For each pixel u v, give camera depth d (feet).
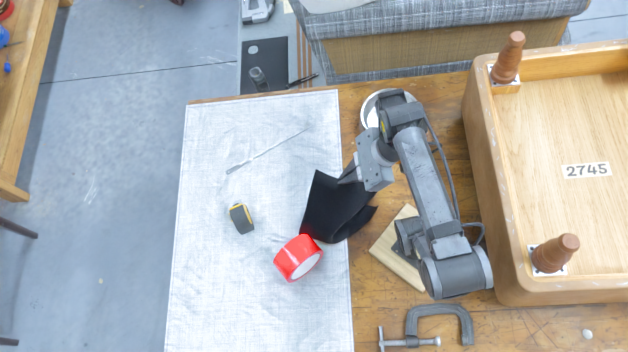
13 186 7.280
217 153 4.154
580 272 2.941
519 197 3.182
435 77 4.144
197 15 8.652
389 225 3.622
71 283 6.914
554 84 3.476
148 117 7.900
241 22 6.491
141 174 7.478
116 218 7.231
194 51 8.324
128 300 6.684
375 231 3.673
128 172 7.528
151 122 7.850
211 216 3.921
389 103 2.874
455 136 3.893
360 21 3.809
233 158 4.110
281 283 3.613
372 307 3.451
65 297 6.841
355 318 3.438
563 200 3.132
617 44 3.212
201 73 8.107
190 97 7.938
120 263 6.926
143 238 7.032
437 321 3.349
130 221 7.176
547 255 2.538
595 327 3.192
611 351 3.124
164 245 6.938
